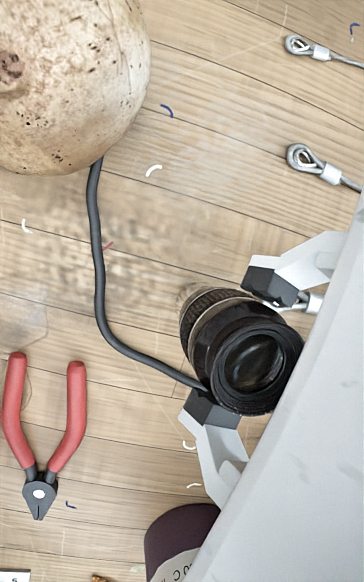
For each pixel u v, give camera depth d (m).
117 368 0.206
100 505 0.225
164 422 0.218
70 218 0.186
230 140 0.190
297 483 0.065
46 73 0.098
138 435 0.217
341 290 0.079
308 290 0.215
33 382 0.200
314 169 0.194
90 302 0.196
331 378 0.071
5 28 0.089
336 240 0.095
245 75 0.183
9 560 0.225
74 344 0.199
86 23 0.092
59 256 0.189
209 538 0.077
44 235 0.185
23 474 0.212
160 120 0.182
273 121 0.191
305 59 0.186
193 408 0.118
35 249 0.186
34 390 0.201
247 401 0.116
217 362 0.107
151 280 0.199
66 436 0.199
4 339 0.193
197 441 0.108
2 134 0.113
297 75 0.187
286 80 0.187
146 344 0.206
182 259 0.199
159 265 0.198
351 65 0.190
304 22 0.181
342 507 0.056
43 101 0.103
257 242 0.204
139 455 0.221
